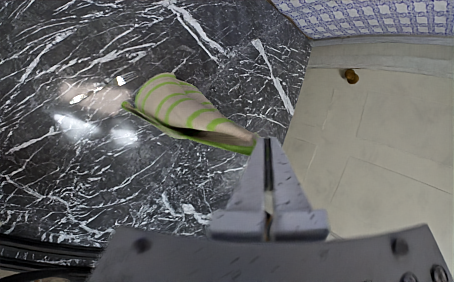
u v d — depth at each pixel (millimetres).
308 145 886
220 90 606
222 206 765
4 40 211
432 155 405
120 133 477
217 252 54
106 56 394
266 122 757
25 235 351
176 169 605
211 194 715
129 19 389
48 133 360
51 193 395
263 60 659
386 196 532
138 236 62
